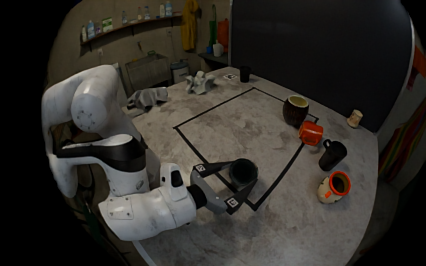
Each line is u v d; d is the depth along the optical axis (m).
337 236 0.208
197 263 0.179
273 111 0.731
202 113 0.694
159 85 2.290
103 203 0.103
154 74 1.641
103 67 0.228
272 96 0.860
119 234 0.079
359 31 0.443
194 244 0.229
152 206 0.151
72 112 0.118
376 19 0.325
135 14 1.339
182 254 0.195
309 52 0.726
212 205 0.228
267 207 0.336
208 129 0.604
